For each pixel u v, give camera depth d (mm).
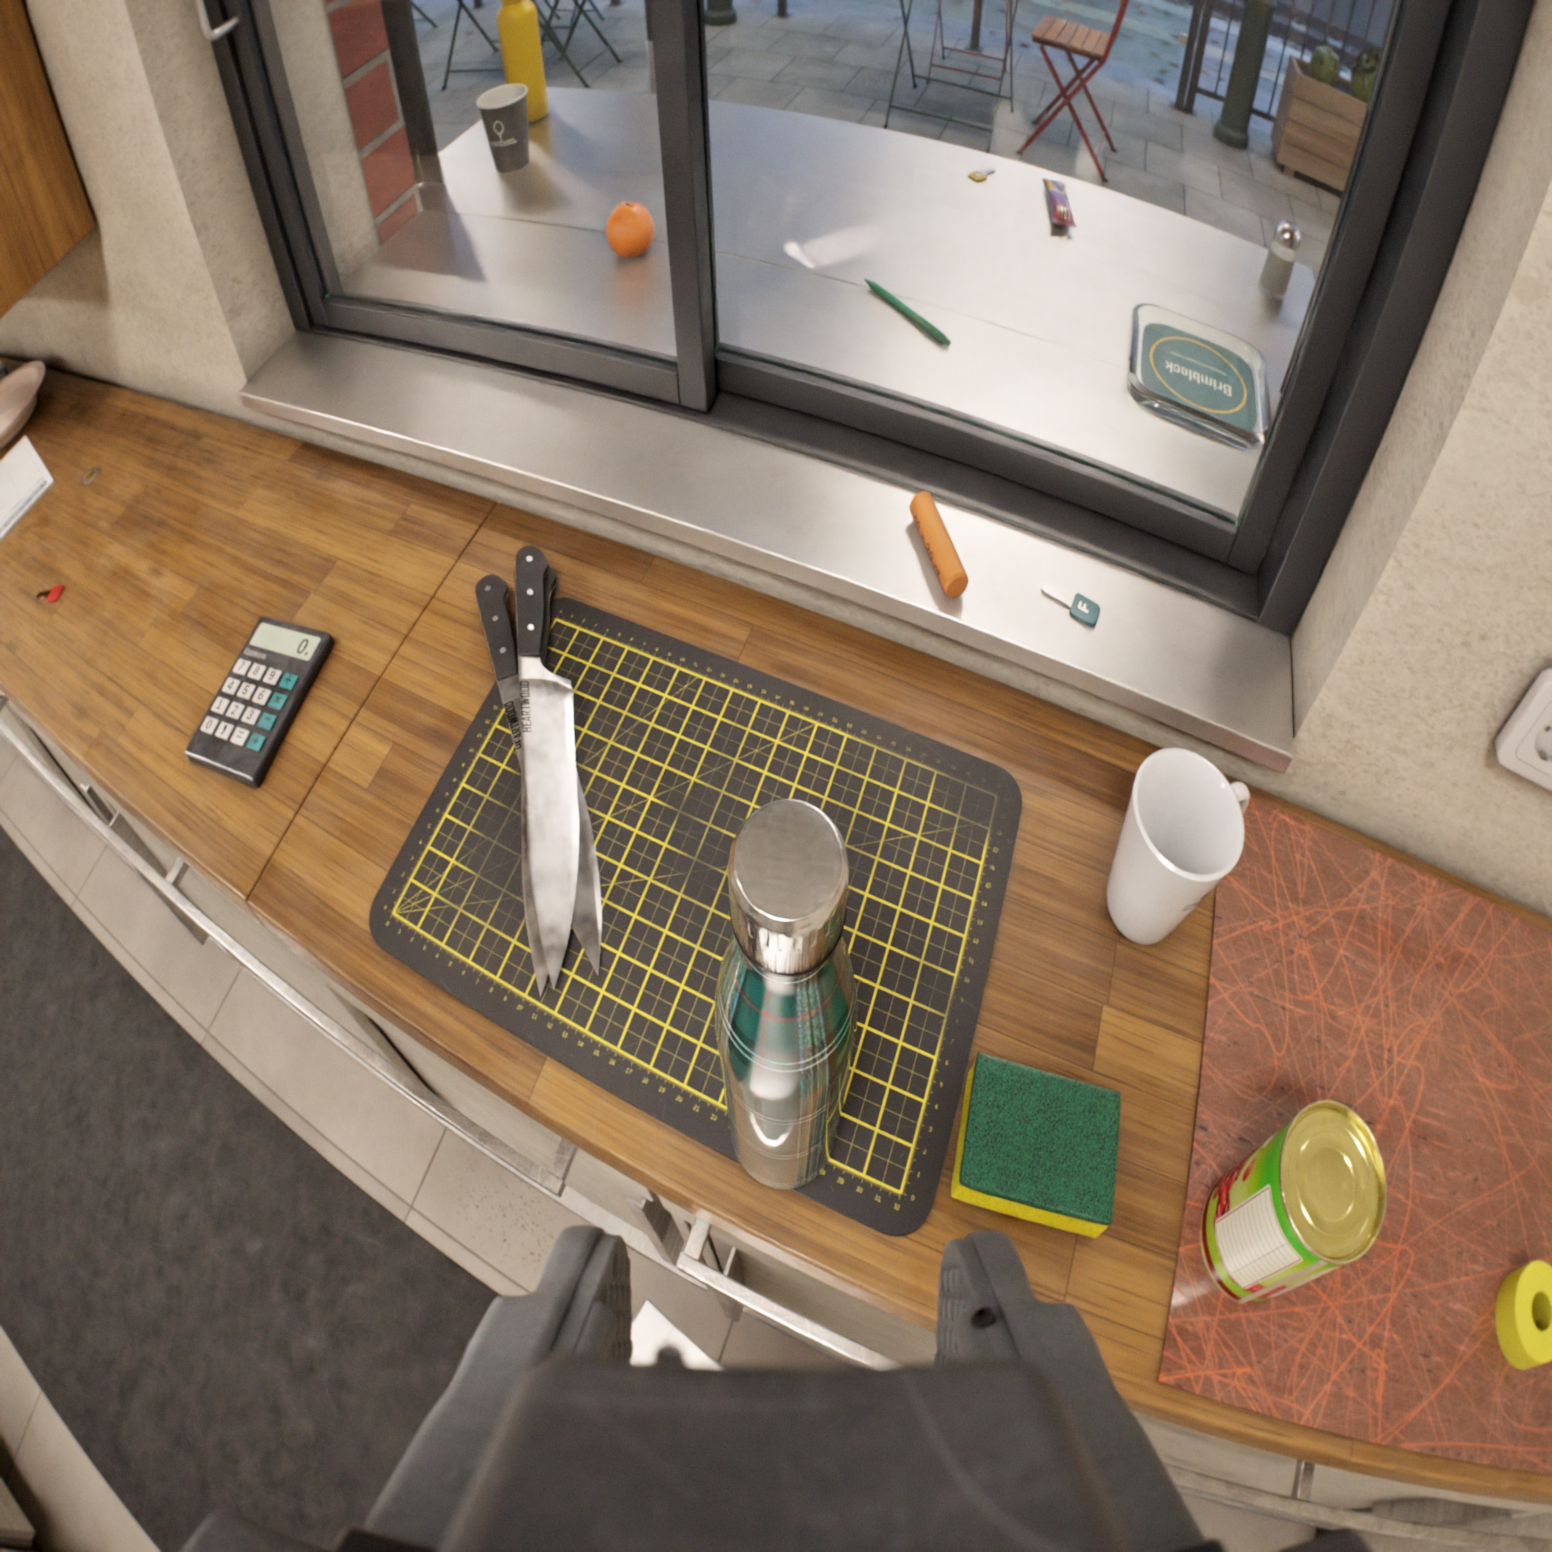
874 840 611
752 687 684
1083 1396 82
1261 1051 517
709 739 659
